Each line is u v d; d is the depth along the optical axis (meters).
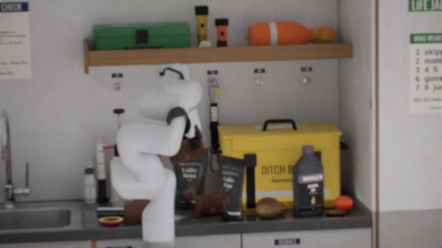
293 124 4.511
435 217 4.319
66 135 4.682
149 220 3.931
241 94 4.726
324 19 4.717
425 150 4.282
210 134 4.736
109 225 4.250
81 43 4.639
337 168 4.485
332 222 4.272
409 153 4.277
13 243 4.172
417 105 4.256
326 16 4.716
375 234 4.306
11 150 4.669
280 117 4.754
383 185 4.284
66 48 4.636
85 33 4.635
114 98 4.680
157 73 4.683
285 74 4.732
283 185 4.471
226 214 4.323
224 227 4.236
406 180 4.290
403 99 4.248
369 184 4.314
